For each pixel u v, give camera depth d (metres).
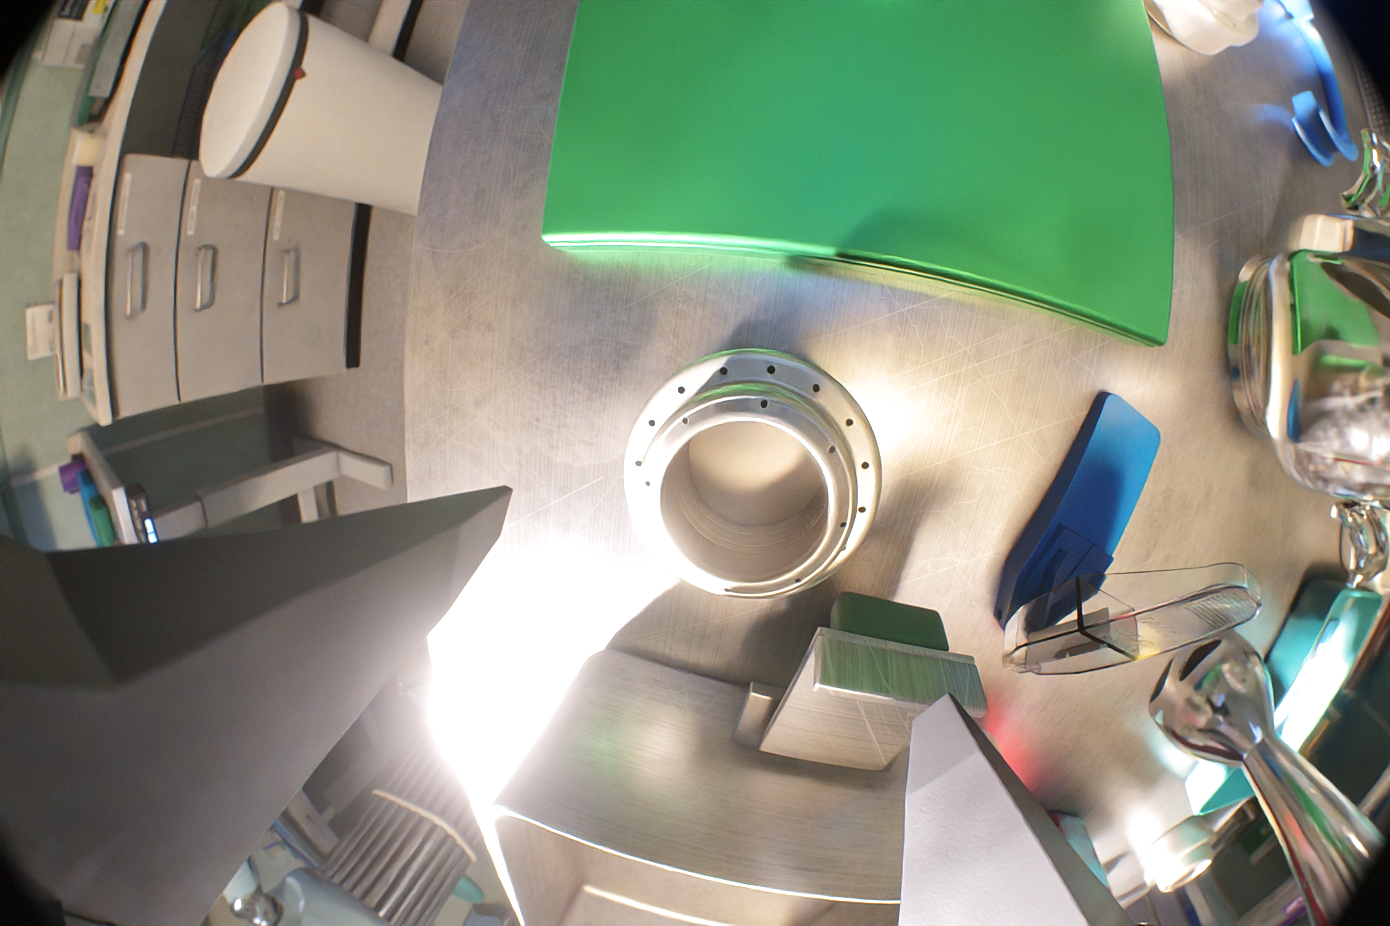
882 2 0.076
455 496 0.055
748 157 0.100
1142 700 0.130
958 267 0.097
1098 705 0.136
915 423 0.127
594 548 0.164
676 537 0.111
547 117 0.122
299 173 0.518
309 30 0.331
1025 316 0.110
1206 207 0.074
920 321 0.119
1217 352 0.089
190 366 0.601
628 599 0.167
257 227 0.669
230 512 0.880
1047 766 0.151
